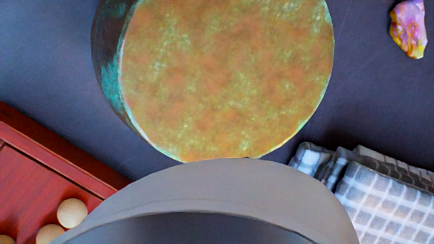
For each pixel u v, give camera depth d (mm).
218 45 326
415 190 382
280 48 337
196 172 146
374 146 436
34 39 343
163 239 95
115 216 106
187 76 328
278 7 328
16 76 347
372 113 425
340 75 406
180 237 95
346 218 145
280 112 352
